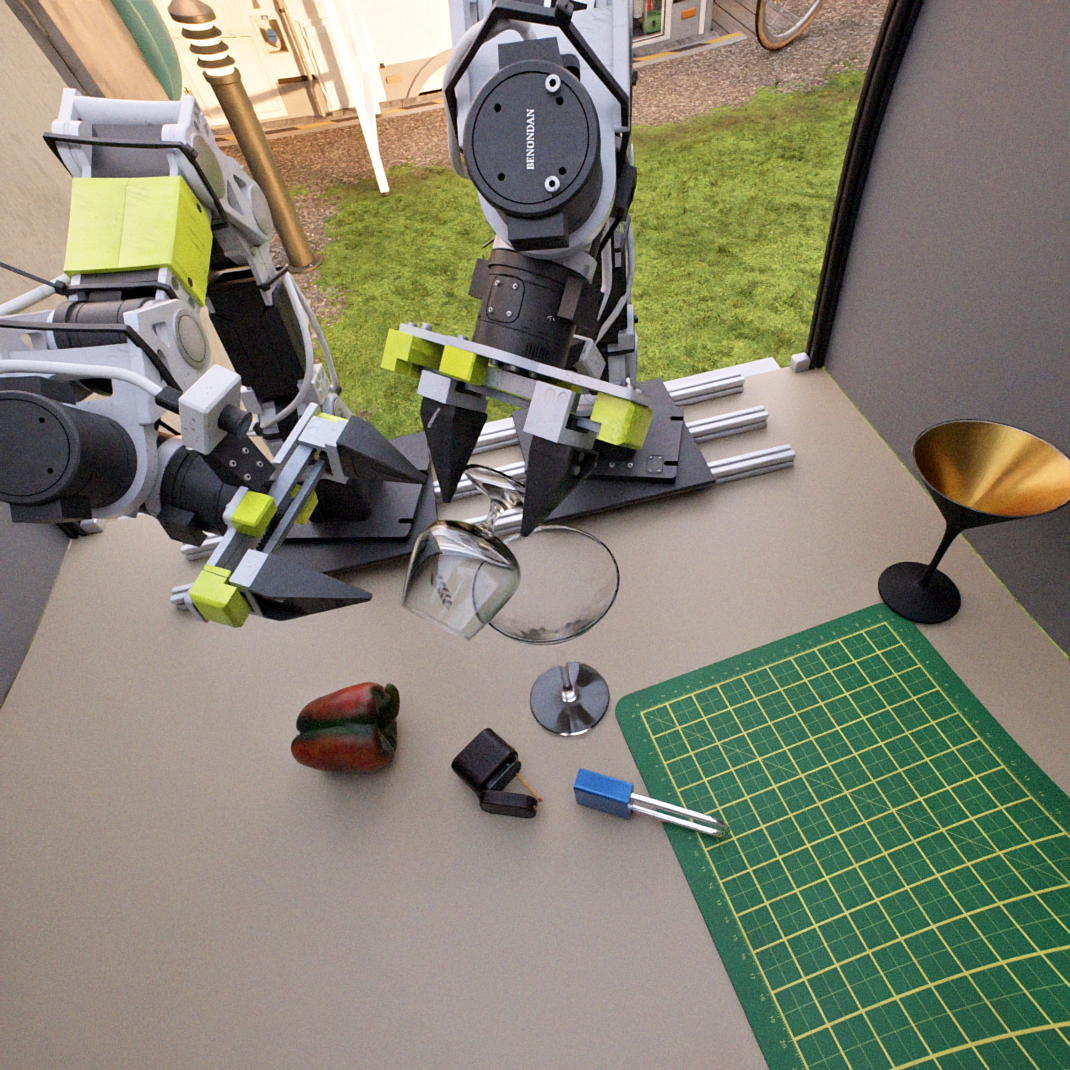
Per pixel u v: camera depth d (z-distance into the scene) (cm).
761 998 46.6
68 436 34.1
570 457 37.3
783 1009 46.1
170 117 48.2
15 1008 53.4
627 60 29.8
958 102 59.8
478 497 82.1
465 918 52.2
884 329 74.9
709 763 57.5
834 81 363.7
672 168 323.0
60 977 53.9
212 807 60.5
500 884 53.5
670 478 75.5
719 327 233.9
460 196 330.7
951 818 52.5
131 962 53.5
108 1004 52.1
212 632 73.4
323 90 431.3
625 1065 45.4
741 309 239.4
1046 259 53.9
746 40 424.7
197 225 47.1
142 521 86.4
